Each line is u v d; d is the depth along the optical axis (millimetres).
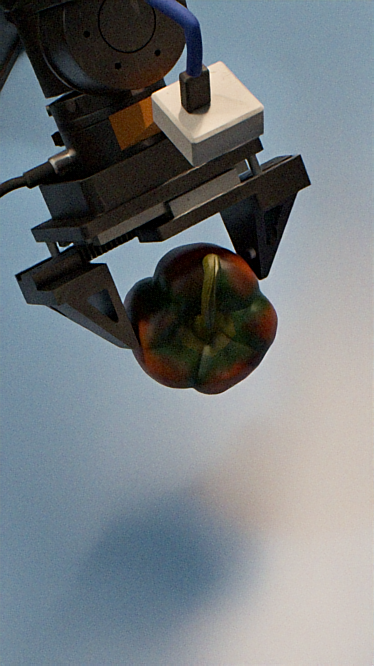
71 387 1015
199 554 945
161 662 909
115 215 795
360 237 1066
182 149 713
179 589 934
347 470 970
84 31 728
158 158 803
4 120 1142
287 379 1009
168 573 940
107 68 735
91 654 915
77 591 937
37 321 1045
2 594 939
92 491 973
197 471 976
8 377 1022
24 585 941
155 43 738
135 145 801
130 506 966
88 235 792
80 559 948
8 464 987
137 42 736
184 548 948
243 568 938
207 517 958
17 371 1024
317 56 1157
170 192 805
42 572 945
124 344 841
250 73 1152
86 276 822
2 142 1131
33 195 1103
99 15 728
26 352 1032
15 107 1148
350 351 1017
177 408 1002
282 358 1017
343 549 941
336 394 1000
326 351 1018
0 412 1008
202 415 998
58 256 849
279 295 1044
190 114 707
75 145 812
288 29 1174
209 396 1005
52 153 1123
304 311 1036
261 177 823
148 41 737
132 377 1016
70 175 850
